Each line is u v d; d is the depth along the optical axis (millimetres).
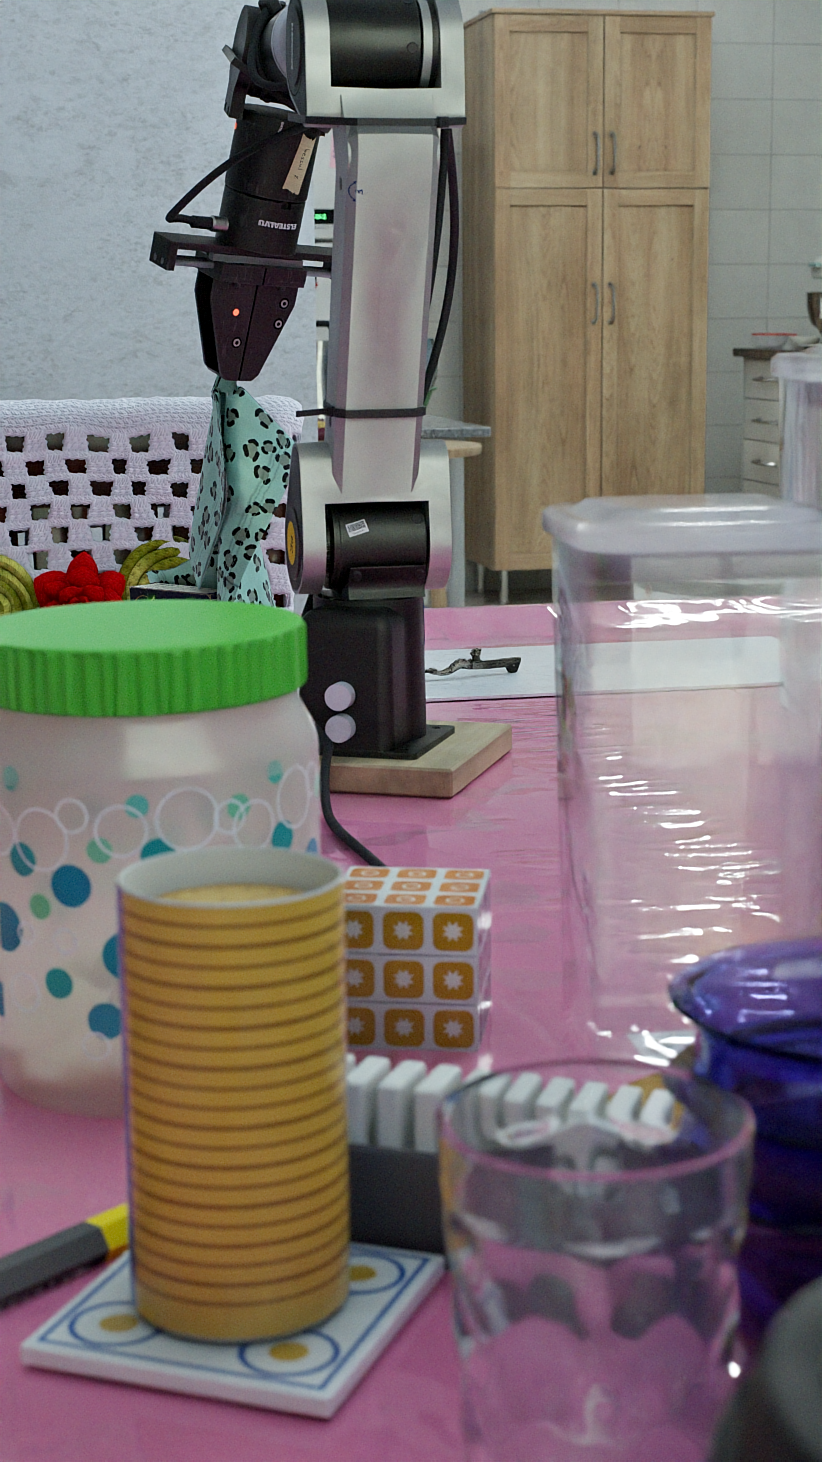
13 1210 689
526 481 7698
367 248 1214
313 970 570
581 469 7731
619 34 7472
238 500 1535
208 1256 574
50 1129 756
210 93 2676
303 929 565
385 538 1290
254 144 1432
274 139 1437
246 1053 564
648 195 7594
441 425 5092
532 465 7692
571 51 7457
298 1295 582
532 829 1183
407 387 1258
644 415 7743
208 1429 553
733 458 8336
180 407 1947
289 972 564
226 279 1494
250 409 1543
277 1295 578
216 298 1503
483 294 7696
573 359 7653
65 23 2626
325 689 1286
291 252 1507
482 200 7646
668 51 7526
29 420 1917
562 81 7469
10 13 2611
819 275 7566
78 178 2662
